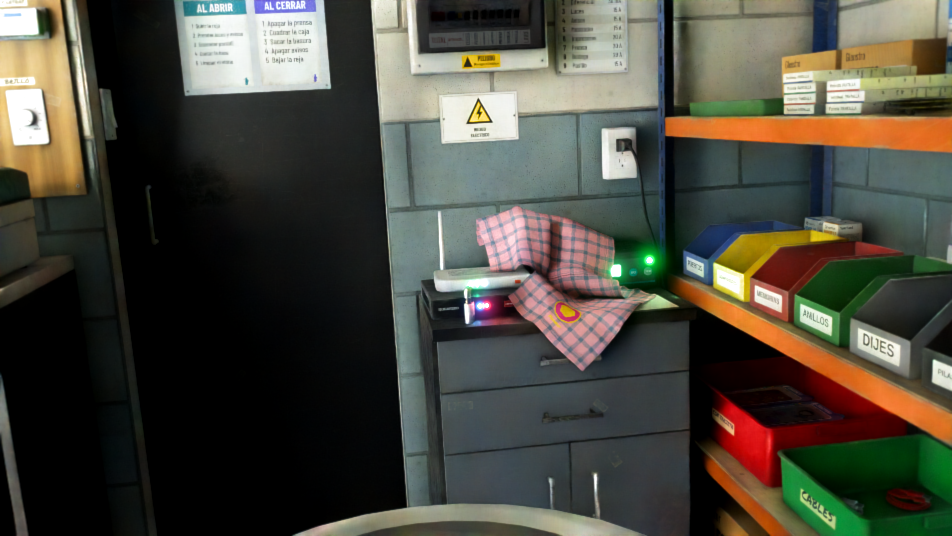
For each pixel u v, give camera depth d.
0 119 1.739
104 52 1.912
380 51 1.835
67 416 1.713
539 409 1.678
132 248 2.019
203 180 2.100
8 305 1.473
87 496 1.793
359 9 2.079
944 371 1.062
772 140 1.402
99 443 1.896
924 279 1.263
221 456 2.233
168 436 2.203
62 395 1.694
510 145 1.913
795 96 1.406
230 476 2.246
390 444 2.294
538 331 1.633
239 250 2.143
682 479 1.752
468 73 1.871
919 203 1.670
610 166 1.913
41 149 1.761
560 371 1.670
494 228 1.807
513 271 1.752
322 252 2.174
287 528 2.295
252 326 2.183
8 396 1.445
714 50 1.941
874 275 1.434
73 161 1.774
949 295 1.276
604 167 1.932
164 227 2.107
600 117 1.931
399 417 2.201
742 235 1.740
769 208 2.030
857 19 1.826
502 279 1.708
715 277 1.739
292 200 2.139
